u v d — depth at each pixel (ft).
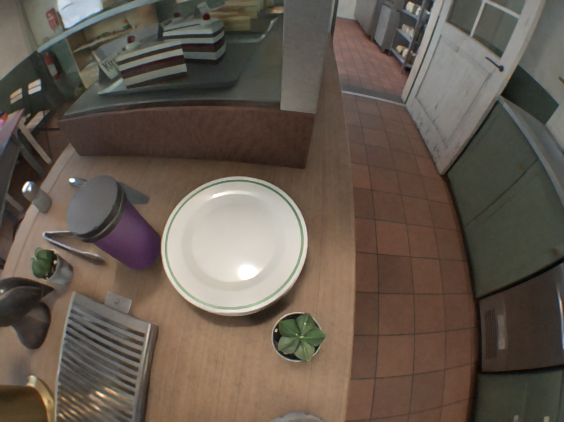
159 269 0.987
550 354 1.273
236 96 1.017
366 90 7.498
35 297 0.668
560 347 1.136
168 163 1.325
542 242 1.994
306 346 0.631
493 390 2.056
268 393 0.740
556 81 1.994
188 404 0.688
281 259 0.915
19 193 4.793
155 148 1.271
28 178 5.146
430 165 5.626
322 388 0.753
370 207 4.813
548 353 1.320
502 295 2.778
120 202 0.670
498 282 2.884
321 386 0.758
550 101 2.386
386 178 5.264
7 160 2.020
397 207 4.841
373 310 3.705
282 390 0.749
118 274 0.955
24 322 0.598
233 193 1.070
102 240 0.658
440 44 4.429
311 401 0.724
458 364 3.022
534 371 1.471
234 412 0.689
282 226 0.994
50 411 0.461
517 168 2.632
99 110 1.046
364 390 2.972
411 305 3.725
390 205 4.861
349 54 9.511
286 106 0.957
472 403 2.503
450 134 4.826
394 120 6.592
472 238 3.886
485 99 3.312
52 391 0.556
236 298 0.823
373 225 4.588
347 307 0.932
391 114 6.766
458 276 3.986
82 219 0.598
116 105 1.046
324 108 1.653
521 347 1.925
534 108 2.999
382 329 3.521
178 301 0.918
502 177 3.057
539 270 2.021
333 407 0.707
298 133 1.085
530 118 2.642
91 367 0.659
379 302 3.777
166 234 0.936
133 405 0.609
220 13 1.581
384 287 3.921
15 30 2.846
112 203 0.633
